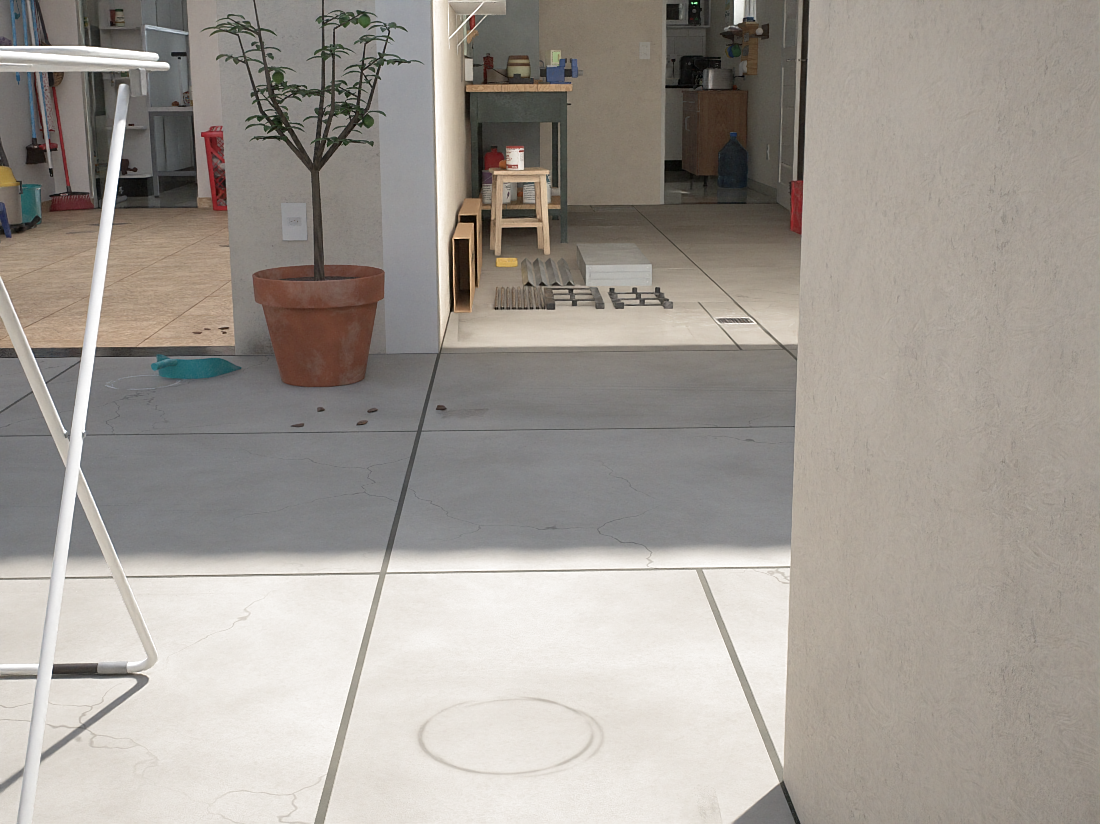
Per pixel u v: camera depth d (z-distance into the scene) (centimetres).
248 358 473.5
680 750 192.1
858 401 141.6
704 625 236.7
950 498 112.3
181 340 508.2
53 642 160.0
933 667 117.4
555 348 488.9
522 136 963.3
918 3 119.4
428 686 213.0
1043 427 92.5
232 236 470.5
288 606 246.3
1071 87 87.3
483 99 800.0
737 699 208.0
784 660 222.0
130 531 288.5
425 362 465.1
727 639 231.0
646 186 1084.7
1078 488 86.9
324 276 432.6
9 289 640.7
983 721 105.0
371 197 469.1
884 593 132.6
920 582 120.8
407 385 429.2
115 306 588.7
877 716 135.7
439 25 511.4
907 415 124.2
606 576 260.6
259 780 184.3
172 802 178.7
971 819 108.1
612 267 640.5
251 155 464.8
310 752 192.0
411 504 306.4
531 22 947.0
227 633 234.2
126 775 185.8
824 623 158.3
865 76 137.4
